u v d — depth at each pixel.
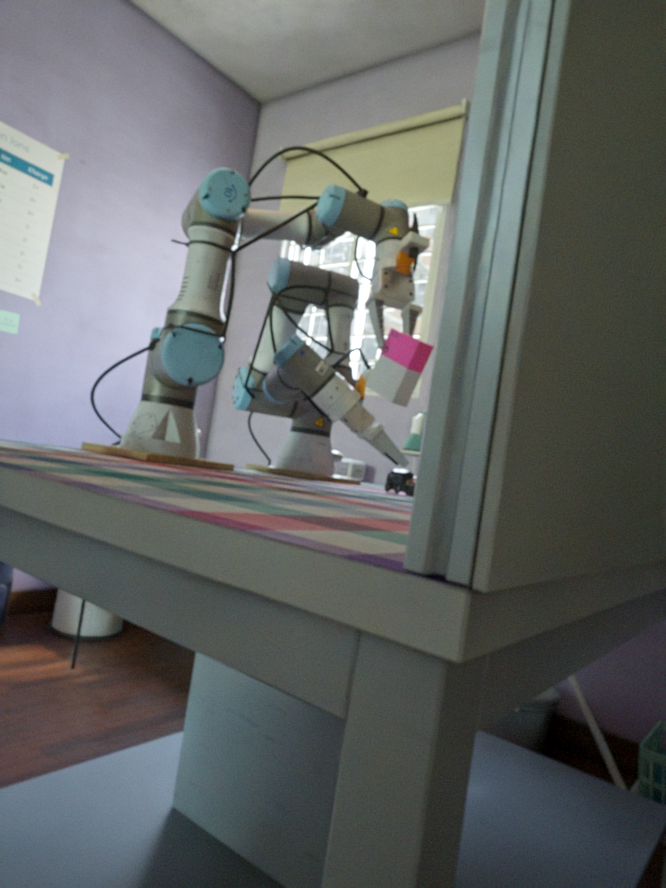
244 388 1.241
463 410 0.247
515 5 0.253
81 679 1.973
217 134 3.071
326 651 0.276
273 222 1.066
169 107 2.844
